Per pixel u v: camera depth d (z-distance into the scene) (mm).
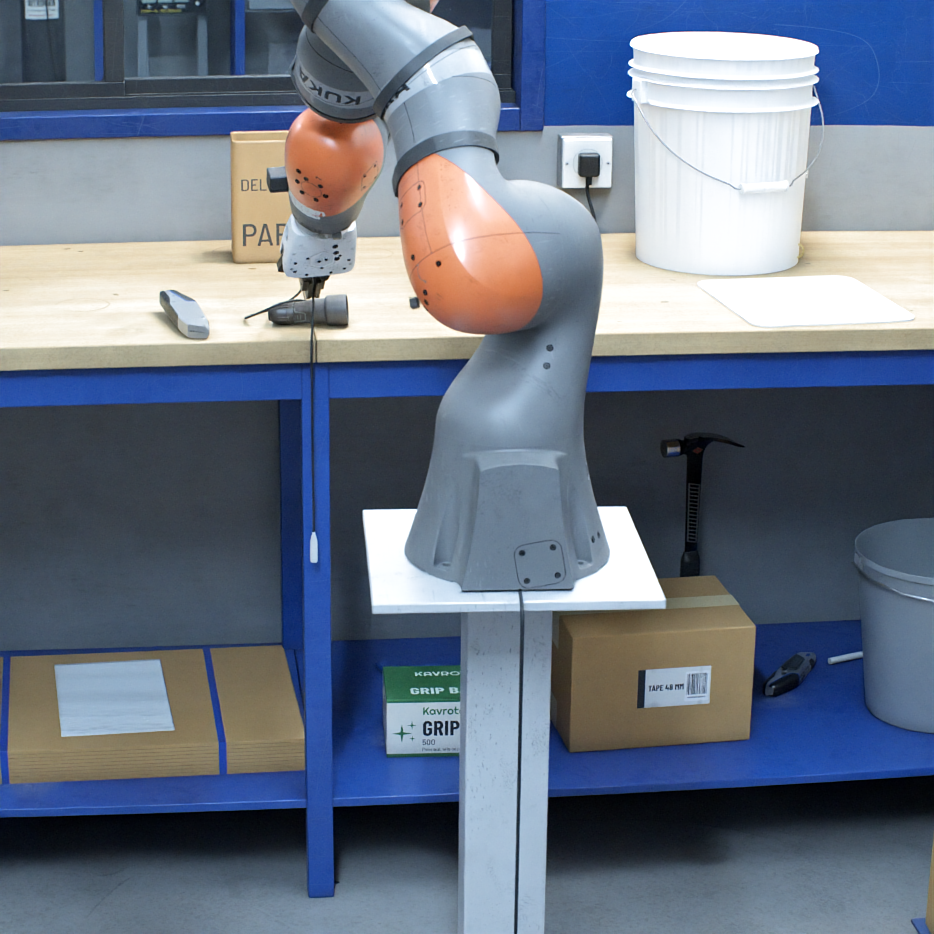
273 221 3835
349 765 3753
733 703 3835
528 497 2681
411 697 3764
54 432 4087
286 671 3973
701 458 4101
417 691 3788
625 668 3780
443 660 4176
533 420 2717
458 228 2634
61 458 4102
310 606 3533
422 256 2651
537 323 2719
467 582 2706
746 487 4284
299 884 3723
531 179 4064
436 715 3767
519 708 2687
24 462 4095
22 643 4193
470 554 2696
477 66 2740
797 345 3490
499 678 2838
